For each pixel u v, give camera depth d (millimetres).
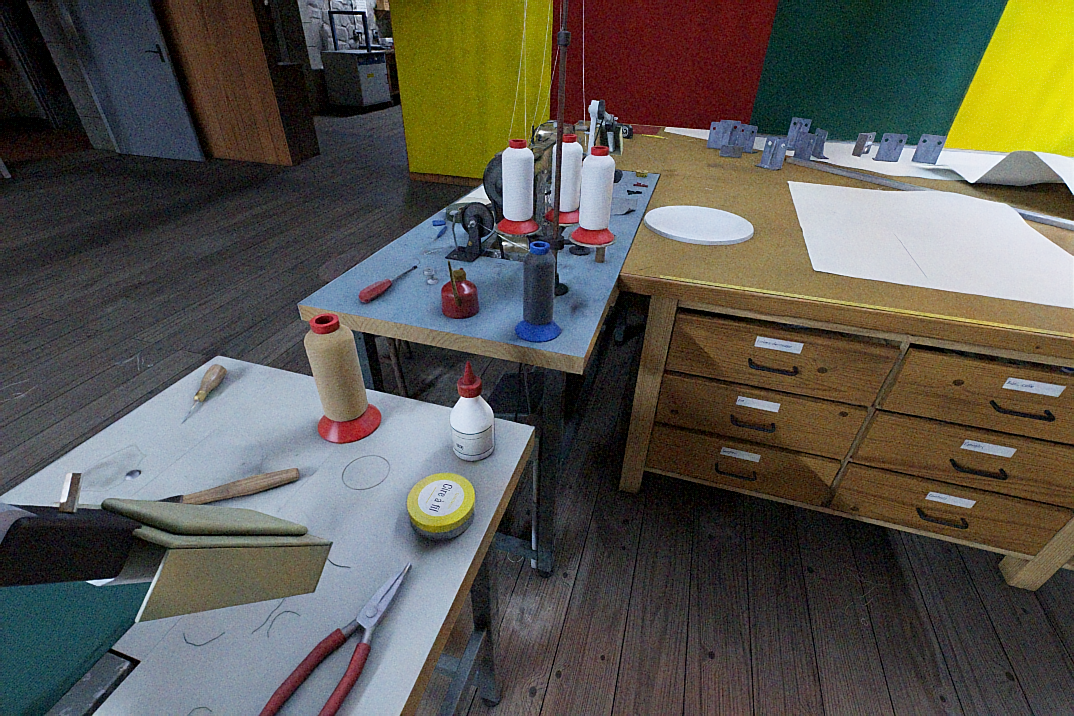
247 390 809
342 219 3923
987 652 1283
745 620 1337
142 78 4968
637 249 1364
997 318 1080
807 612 1360
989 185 2048
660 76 3804
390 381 2182
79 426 1898
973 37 3178
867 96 3496
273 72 4819
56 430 1877
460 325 999
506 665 1229
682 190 1871
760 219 1606
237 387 815
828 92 3545
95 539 180
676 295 1210
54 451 1787
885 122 3542
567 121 4162
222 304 2724
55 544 167
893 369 1222
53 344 2358
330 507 620
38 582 165
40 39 8525
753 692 1192
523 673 1215
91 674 457
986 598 1407
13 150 5561
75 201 4131
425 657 477
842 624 1335
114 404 2009
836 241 1451
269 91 4880
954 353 1464
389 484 653
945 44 3231
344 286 1132
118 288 2852
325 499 630
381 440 721
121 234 3544
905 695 1195
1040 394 1134
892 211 1711
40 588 523
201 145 5462
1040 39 3105
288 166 5268
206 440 712
